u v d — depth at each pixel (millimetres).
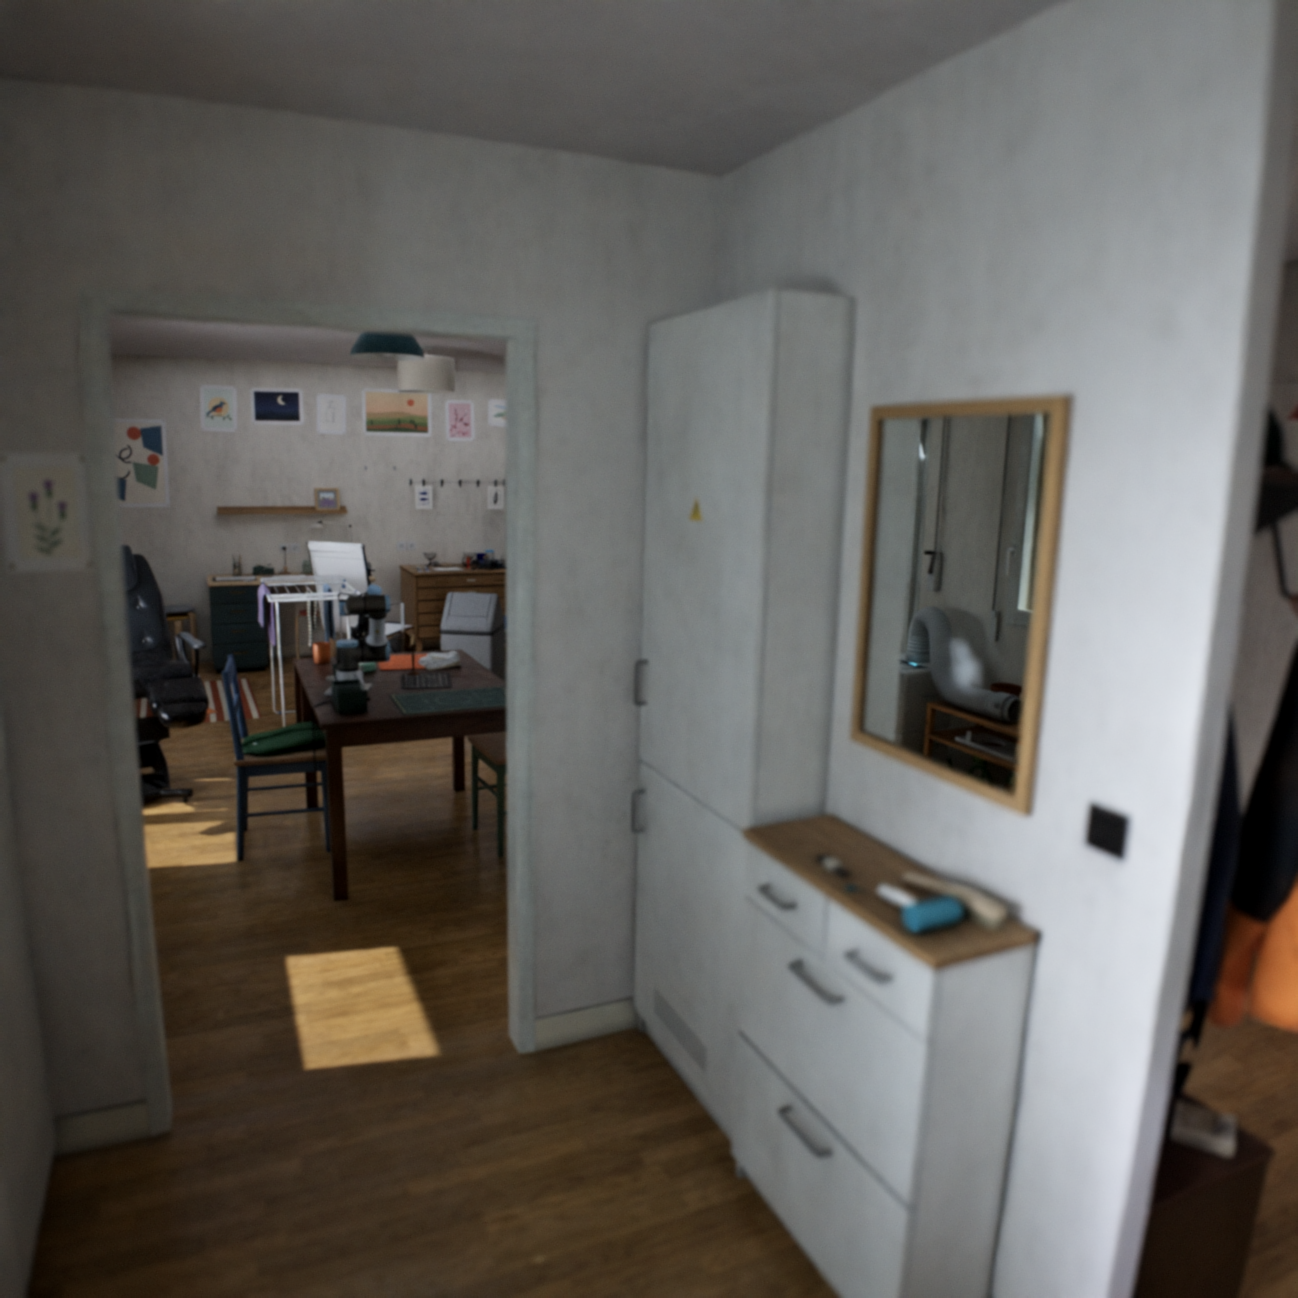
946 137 1798
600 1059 2779
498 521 8843
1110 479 1516
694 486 2359
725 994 2354
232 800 4797
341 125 2172
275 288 2178
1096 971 1589
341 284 2235
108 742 2199
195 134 2054
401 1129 2455
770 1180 2132
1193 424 1377
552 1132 2462
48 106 1931
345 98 2038
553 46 1766
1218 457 1345
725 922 2334
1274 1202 2217
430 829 4496
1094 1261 1608
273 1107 2520
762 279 2424
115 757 2200
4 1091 1823
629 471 2621
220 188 2094
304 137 2145
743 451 2135
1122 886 1534
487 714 3822
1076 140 1528
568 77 1914
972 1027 1661
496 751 4221
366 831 4449
